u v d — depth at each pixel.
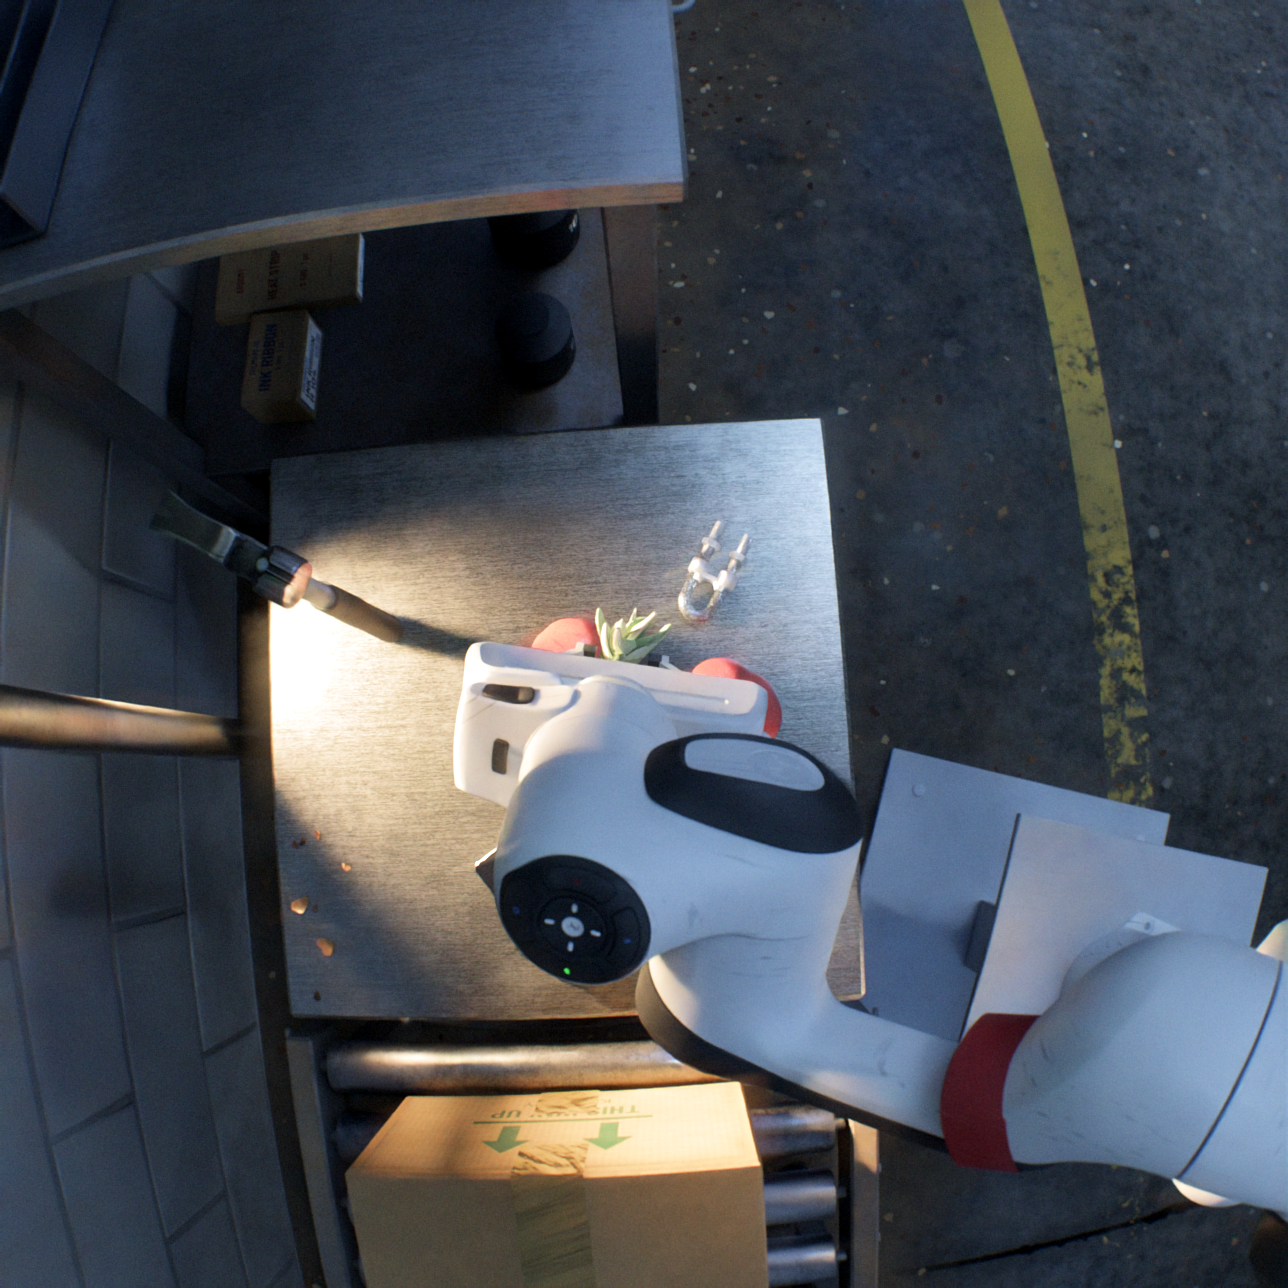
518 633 0.862
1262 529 1.498
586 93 0.623
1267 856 1.432
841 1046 0.491
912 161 1.581
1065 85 1.607
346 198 0.615
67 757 0.976
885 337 1.539
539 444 0.882
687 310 1.547
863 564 1.495
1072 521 1.501
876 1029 0.503
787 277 1.553
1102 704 1.466
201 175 0.621
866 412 1.524
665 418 1.525
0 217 0.596
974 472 1.511
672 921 0.446
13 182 0.560
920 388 1.529
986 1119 0.415
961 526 1.501
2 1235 0.671
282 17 0.639
